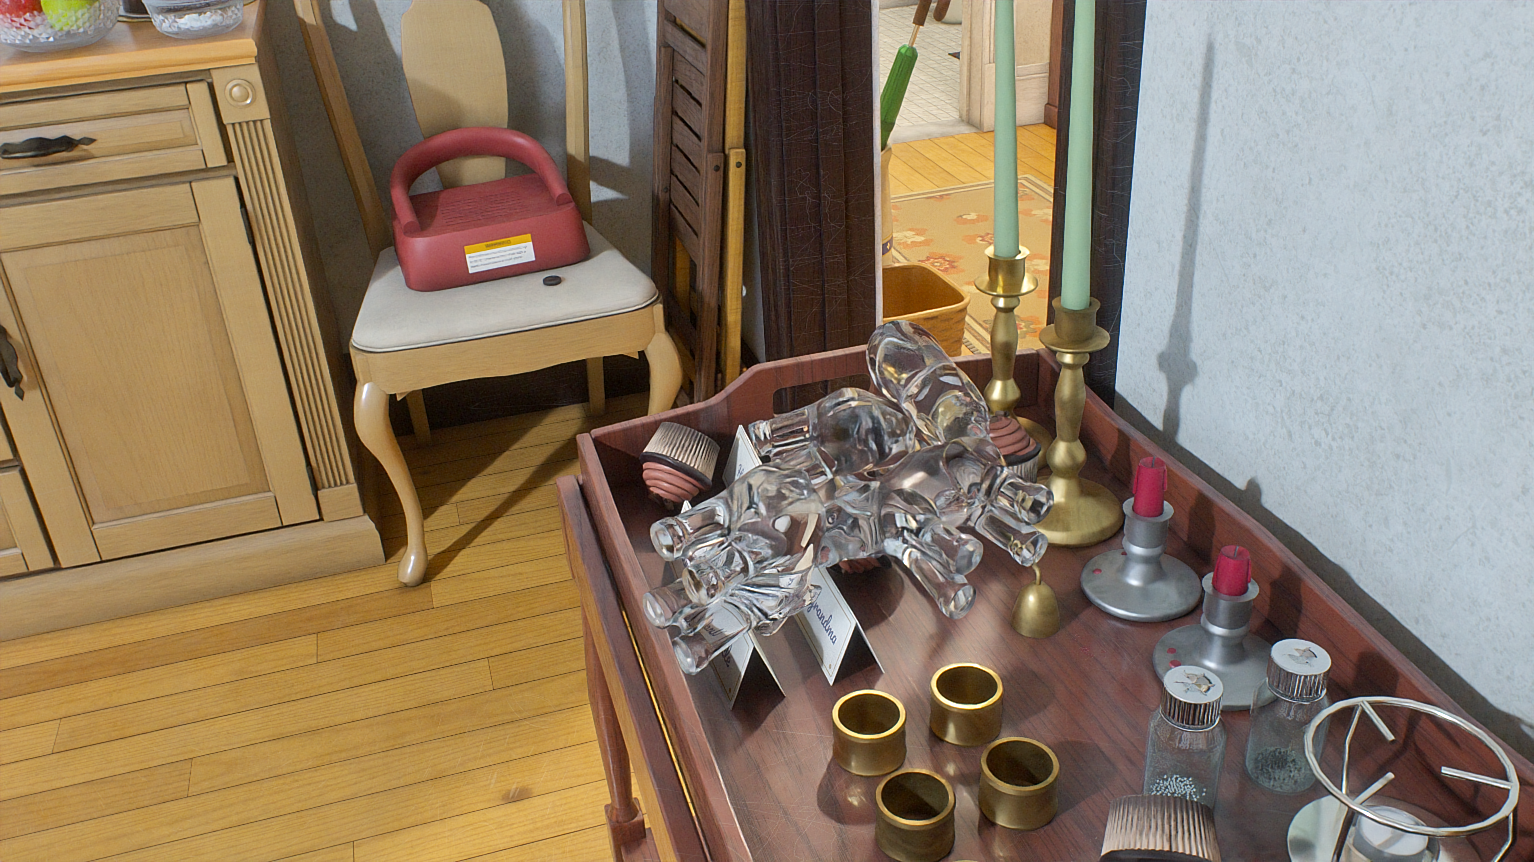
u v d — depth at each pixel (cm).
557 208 222.1
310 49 225.4
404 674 206.7
